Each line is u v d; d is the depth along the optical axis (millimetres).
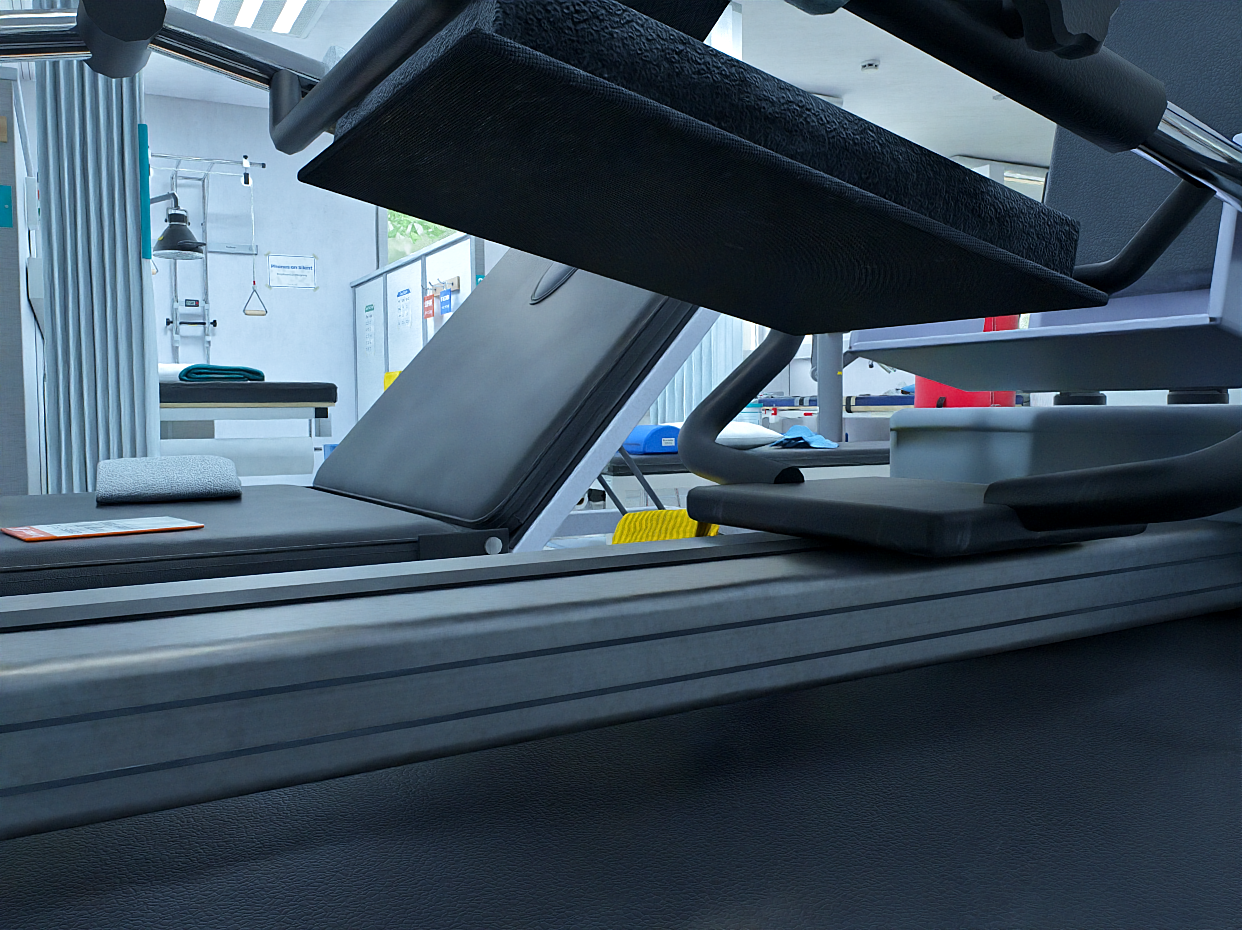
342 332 6672
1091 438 549
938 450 640
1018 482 369
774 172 294
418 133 313
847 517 380
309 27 4865
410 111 296
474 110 286
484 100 278
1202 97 488
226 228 6323
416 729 275
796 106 303
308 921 224
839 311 446
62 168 2473
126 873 249
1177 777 305
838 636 350
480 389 1314
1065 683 407
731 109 291
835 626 350
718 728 359
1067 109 304
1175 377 472
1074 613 414
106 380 2538
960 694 395
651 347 1104
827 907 230
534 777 314
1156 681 408
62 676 233
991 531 358
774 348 585
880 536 366
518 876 247
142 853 261
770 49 5430
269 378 6475
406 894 237
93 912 229
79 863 255
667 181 317
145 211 2511
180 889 240
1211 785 298
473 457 1150
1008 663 442
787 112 300
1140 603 436
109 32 370
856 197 307
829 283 403
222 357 6343
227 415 2853
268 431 6486
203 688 248
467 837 270
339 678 264
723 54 292
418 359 1646
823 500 397
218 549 900
